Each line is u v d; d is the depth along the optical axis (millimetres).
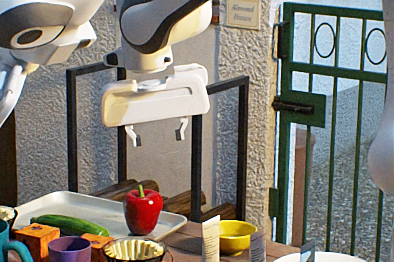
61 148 4022
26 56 1302
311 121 3378
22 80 1326
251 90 3439
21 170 4175
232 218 3511
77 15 1244
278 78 3448
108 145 3878
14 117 4194
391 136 1400
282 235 3534
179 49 3592
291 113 3415
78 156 3977
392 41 1447
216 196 3612
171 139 3693
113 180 3897
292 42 3382
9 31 1171
